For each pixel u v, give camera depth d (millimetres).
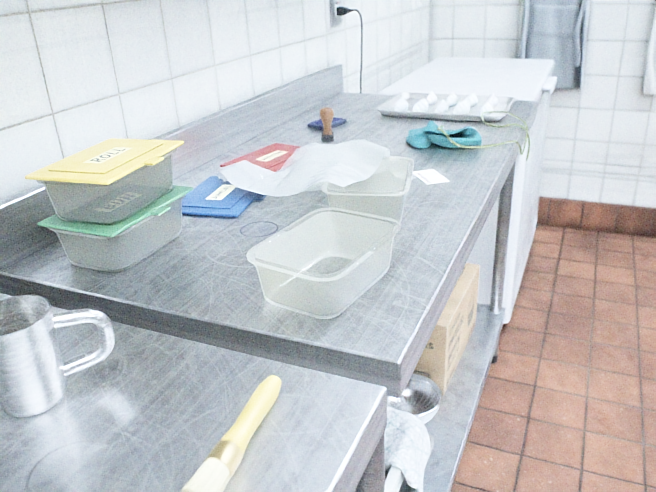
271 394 535
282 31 1531
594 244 2767
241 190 1062
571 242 2799
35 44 862
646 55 2499
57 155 929
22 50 843
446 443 1402
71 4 911
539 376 1915
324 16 1747
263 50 1458
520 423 1725
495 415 1762
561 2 2520
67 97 931
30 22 848
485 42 2750
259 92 1469
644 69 2524
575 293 2375
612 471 1541
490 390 1867
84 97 963
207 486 431
